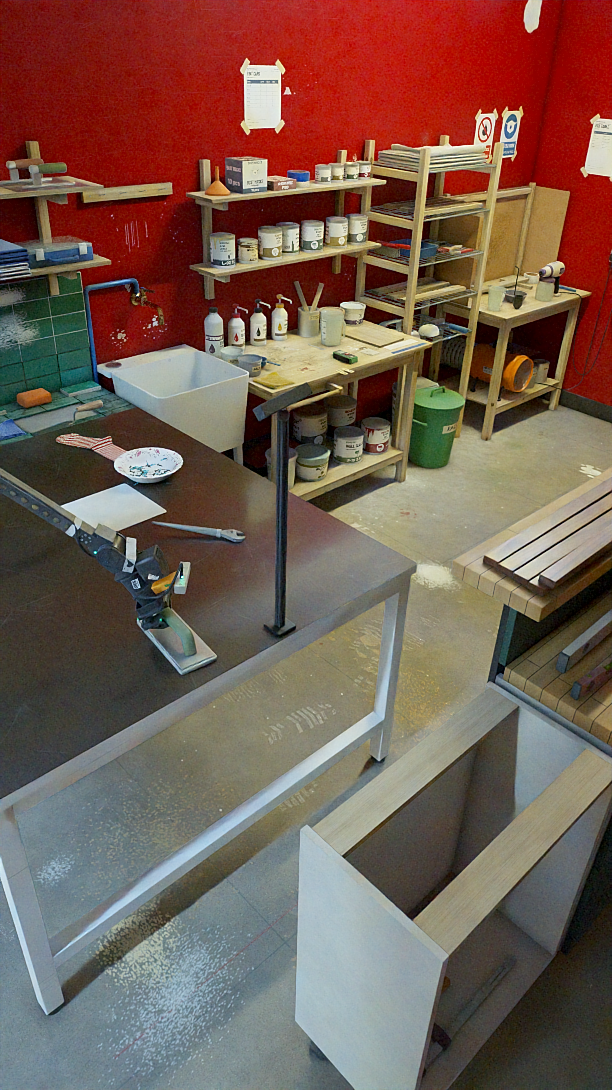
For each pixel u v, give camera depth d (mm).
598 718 1663
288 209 3804
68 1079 1850
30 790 1566
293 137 3648
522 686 1773
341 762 2697
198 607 2054
